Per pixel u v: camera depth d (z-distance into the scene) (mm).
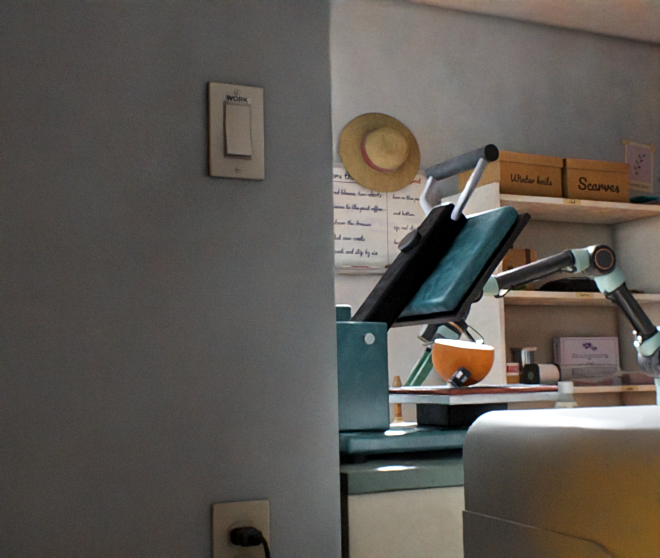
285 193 1208
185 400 1128
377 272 3720
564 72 4306
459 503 1307
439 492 1295
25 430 1048
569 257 2040
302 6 1242
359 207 3786
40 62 1092
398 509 1266
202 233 1156
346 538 1236
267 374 1175
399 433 1375
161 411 1114
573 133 4296
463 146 4035
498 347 3548
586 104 4344
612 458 849
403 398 1510
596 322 4202
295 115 1224
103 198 1108
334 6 3831
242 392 1159
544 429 967
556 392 1478
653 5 4086
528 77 4216
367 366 1423
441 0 3982
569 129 4288
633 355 4163
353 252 3756
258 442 1162
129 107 1131
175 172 1148
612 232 4288
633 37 4475
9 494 1035
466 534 1071
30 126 1080
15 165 1069
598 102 4375
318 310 1212
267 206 1195
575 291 3757
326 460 1198
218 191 1169
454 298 1418
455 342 1586
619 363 4236
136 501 1092
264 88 1209
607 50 4428
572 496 899
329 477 1197
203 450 1131
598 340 4109
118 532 1081
